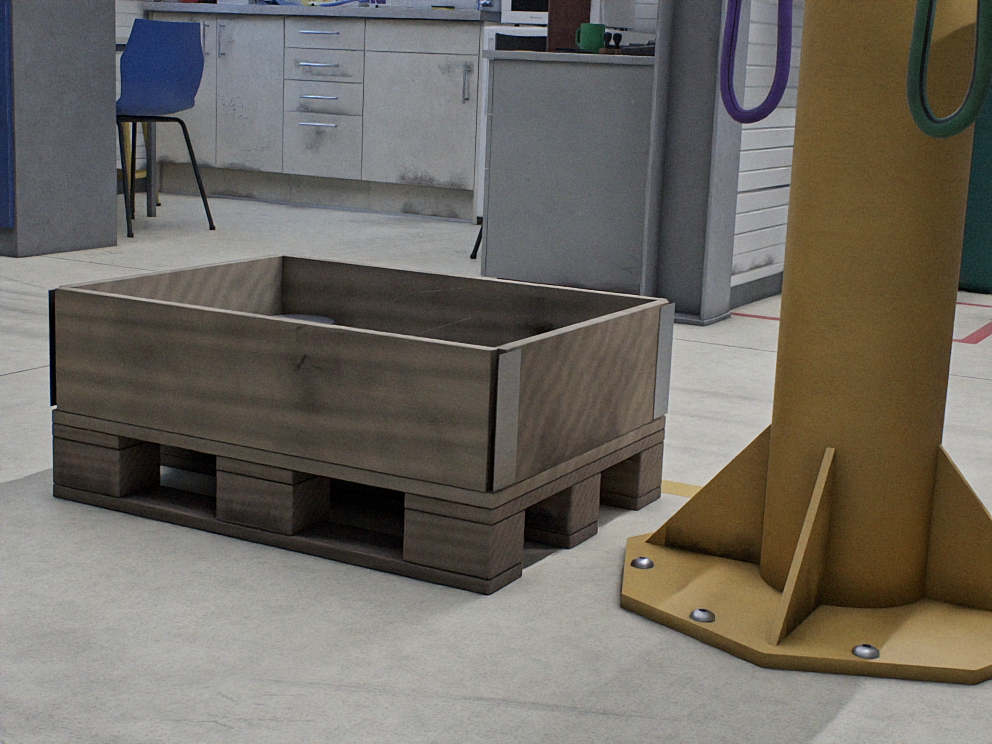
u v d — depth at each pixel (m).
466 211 6.875
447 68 6.736
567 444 2.273
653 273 4.510
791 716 1.763
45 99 5.192
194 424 2.321
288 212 6.982
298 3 7.751
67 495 2.472
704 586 2.131
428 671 1.848
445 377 2.094
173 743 1.629
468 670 1.857
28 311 4.171
